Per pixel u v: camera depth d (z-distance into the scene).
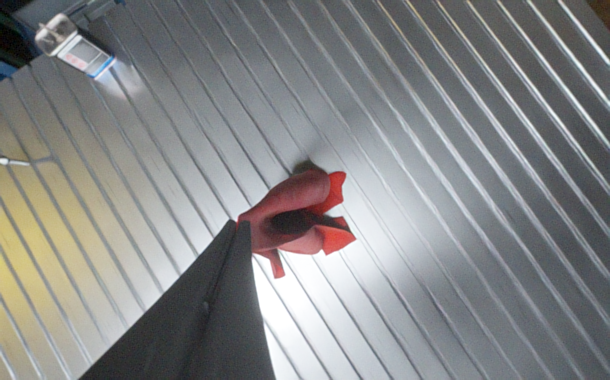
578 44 0.603
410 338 0.581
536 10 0.612
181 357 0.088
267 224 0.306
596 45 0.601
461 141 0.601
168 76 0.648
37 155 0.645
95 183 0.634
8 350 0.620
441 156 0.601
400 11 0.626
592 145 0.588
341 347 0.598
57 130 0.647
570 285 0.573
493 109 0.602
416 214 0.596
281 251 0.617
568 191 0.584
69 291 0.621
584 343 0.565
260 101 0.628
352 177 0.620
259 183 0.616
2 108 0.665
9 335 0.622
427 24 0.621
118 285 0.617
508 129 0.598
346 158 0.611
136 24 0.667
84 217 0.630
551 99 0.598
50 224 0.633
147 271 0.616
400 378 0.577
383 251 0.595
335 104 0.619
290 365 0.589
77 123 0.645
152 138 0.640
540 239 0.581
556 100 0.597
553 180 0.587
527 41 0.611
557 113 0.596
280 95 0.627
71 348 0.613
